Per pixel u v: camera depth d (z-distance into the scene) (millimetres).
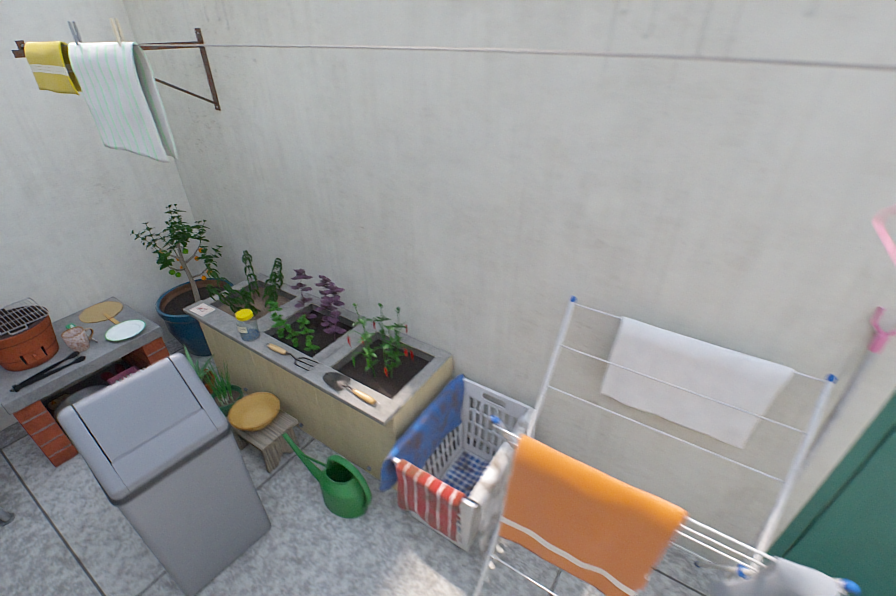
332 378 1721
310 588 1528
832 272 987
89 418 1157
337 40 1456
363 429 1759
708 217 1081
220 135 2091
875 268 938
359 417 1729
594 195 1218
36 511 1759
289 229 2131
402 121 1463
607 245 1264
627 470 1628
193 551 1421
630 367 1327
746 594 751
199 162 2315
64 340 1916
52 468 1938
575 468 850
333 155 1722
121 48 1032
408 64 1350
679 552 1629
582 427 1654
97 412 1171
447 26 1225
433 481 1429
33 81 1852
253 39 1671
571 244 1327
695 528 1573
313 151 1776
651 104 1037
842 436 1139
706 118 988
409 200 1610
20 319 1939
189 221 2637
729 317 1164
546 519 961
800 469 1162
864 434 1105
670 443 1462
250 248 2433
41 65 1314
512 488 974
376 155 1597
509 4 1108
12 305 1907
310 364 1796
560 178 1250
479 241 1518
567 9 1041
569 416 1666
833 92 847
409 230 1681
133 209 2352
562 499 894
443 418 1753
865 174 877
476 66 1233
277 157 1924
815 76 851
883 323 975
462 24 1199
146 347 2137
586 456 1715
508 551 1640
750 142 962
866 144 855
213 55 1847
